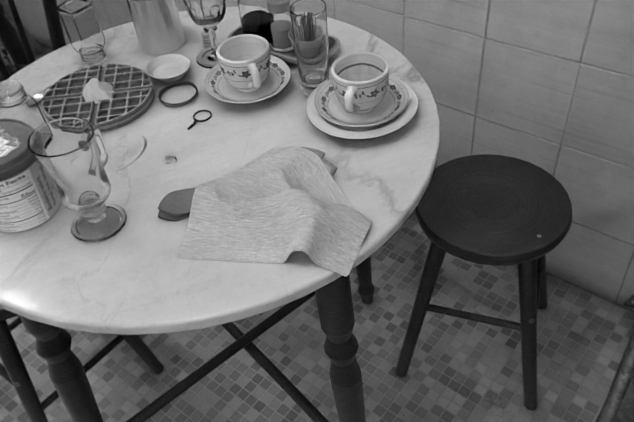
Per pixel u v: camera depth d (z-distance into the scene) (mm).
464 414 1485
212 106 1089
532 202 1295
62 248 886
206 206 900
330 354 1025
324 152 961
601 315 1640
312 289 815
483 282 1736
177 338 1692
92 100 1097
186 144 1023
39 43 2812
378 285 1757
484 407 1493
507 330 1628
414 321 1440
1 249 894
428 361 1584
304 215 835
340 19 1669
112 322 792
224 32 1255
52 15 1495
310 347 1638
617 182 1452
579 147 1457
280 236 858
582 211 1553
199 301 802
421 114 1026
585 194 1520
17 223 902
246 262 840
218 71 1127
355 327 1669
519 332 1622
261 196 891
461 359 1581
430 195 1333
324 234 832
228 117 1064
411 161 951
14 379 1330
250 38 1090
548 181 1333
